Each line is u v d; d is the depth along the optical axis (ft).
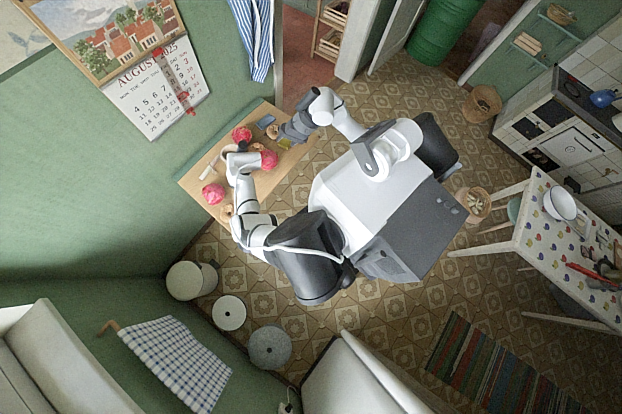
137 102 1.941
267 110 3.725
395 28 6.600
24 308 1.691
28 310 1.722
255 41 2.549
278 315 4.999
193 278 3.938
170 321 2.987
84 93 1.501
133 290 3.349
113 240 2.772
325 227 1.313
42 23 1.053
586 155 5.577
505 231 6.417
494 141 7.651
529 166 7.330
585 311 5.044
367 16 5.305
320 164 6.432
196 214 4.571
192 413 2.098
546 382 4.909
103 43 1.389
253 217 2.001
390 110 7.492
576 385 4.947
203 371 2.520
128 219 2.824
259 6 2.143
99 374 1.649
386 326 5.136
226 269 5.220
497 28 11.283
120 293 3.002
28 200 1.554
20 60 1.076
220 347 3.903
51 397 1.519
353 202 1.323
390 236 1.246
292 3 8.906
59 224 1.926
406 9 6.131
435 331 5.184
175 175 3.164
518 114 6.302
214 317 4.141
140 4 1.422
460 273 5.784
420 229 1.268
